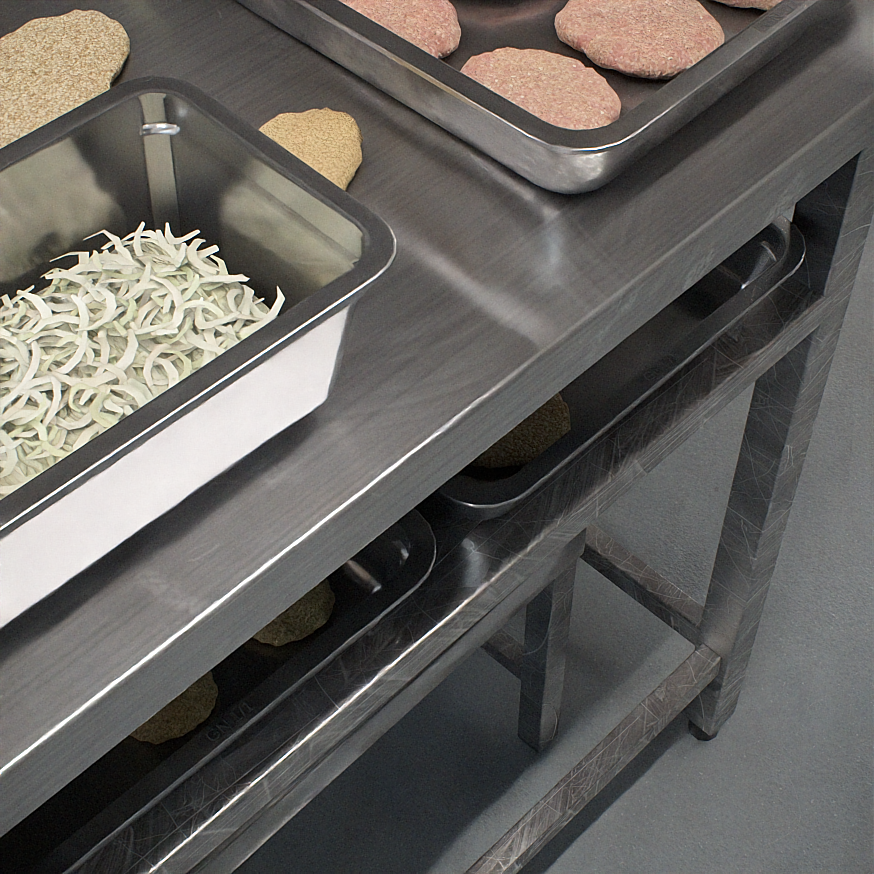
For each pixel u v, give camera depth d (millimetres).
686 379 1045
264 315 699
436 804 1552
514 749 1591
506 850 1340
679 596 1504
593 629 1682
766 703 1623
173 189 753
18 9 932
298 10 867
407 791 1562
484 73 859
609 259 795
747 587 1366
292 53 904
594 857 1516
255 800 867
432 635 920
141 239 735
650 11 893
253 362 618
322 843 1527
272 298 737
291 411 698
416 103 844
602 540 1547
